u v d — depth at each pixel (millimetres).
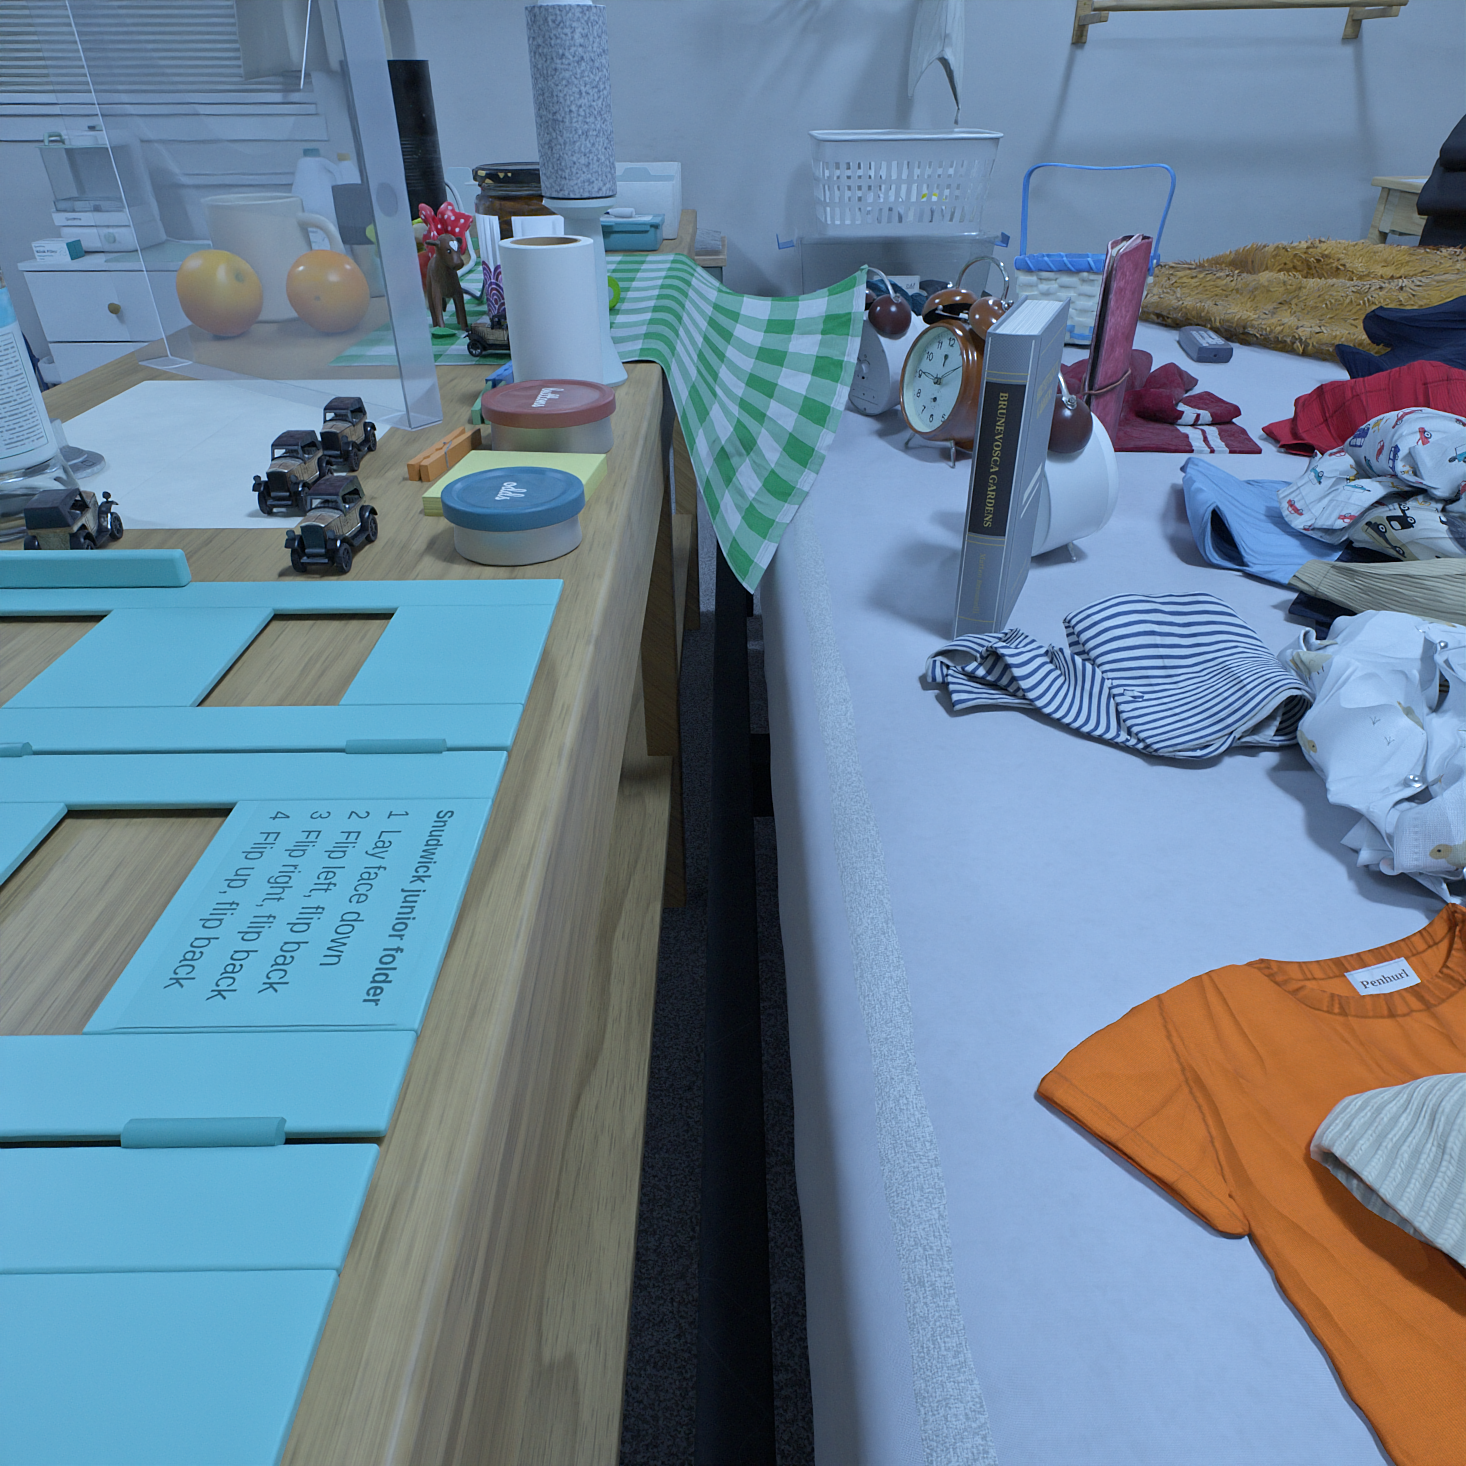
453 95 2970
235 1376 170
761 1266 590
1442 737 545
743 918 833
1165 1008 449
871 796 594
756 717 1794
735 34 2896
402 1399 174
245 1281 184
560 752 339
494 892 280
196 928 260
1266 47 2919
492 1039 238
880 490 1027
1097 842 554
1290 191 3108
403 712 348
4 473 482
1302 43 2914
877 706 675
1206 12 2875
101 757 326
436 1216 201
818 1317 464
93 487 562
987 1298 347
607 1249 727
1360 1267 351
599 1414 638
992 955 483
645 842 1112
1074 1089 413
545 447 584
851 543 910
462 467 556
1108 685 650
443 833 291
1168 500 995
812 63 2932
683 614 1584
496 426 592
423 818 297
